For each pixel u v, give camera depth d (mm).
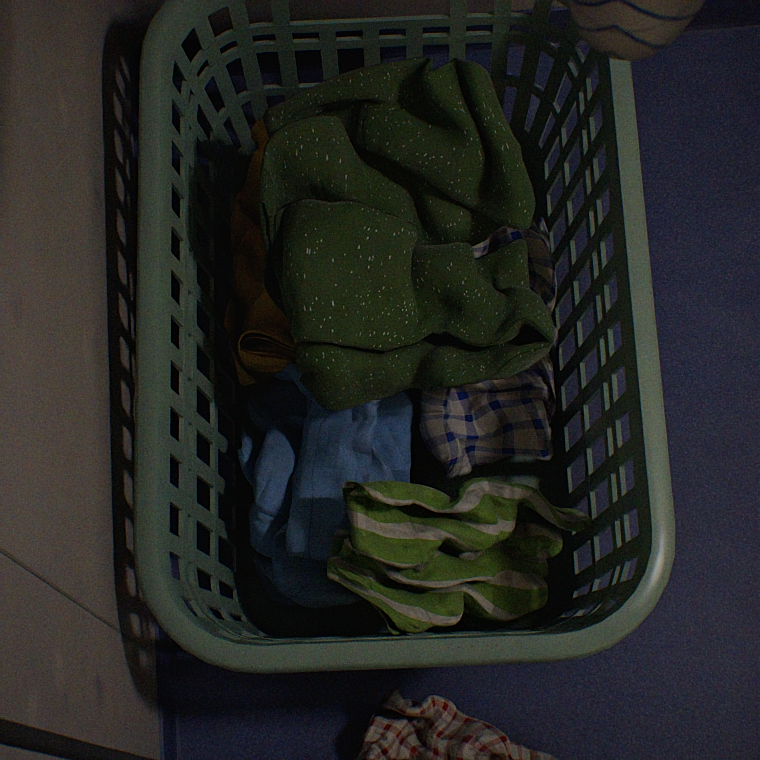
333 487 1119
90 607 924
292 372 1138
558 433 1235
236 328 1214
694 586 1217
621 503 1055
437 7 1296
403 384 1091
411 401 1157
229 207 1326
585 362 1276
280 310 1160
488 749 1147
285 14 1161
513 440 1167
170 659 1204
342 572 1085
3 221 790
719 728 1183
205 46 1165
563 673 1199
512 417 1160
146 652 1113
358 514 1057
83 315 988
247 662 970
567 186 1209
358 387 1086
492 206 1083
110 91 1185
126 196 1218
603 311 1102
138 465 1011
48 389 862
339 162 1069
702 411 1260
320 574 1152
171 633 978
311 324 1050
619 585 1032
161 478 1016
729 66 1356
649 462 1003
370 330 1065
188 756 1187
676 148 1333
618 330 1283
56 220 928
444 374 1064
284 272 1063
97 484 983
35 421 822
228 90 1226
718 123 1339
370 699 1196
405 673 1202
